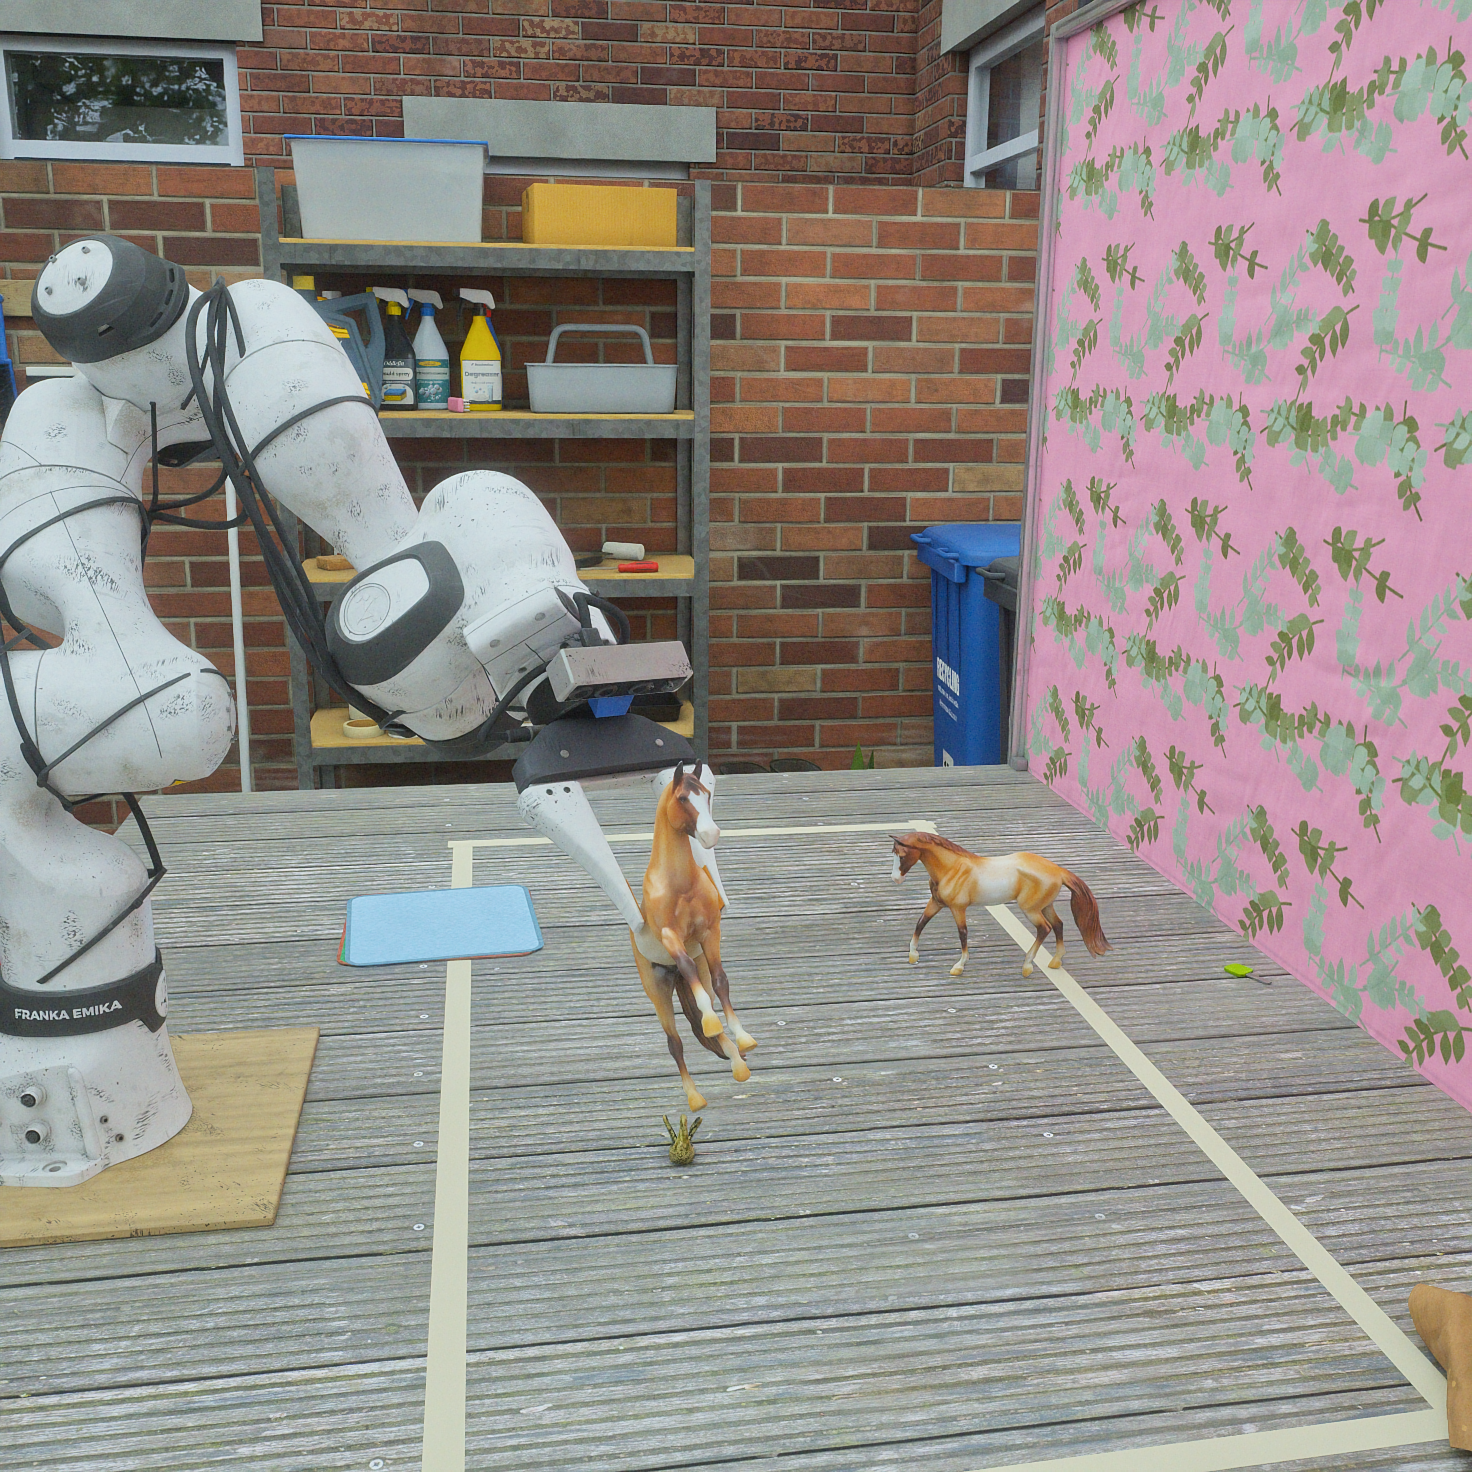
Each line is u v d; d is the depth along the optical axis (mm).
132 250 1123
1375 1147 1185
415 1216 1075
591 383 3307
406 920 1625
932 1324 962
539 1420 871
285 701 3682
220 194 3367
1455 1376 866
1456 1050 1258
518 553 978
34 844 1072
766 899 1709
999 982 1490
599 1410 880
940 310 3684
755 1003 1435
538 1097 1249
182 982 1467
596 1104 1239
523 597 903
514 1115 1219
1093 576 1984
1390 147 1309
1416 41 1268
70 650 1073
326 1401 885
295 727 3338
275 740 3701
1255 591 1565
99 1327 950
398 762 3396
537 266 3169
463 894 1704
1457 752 1244
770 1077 1288
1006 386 3758
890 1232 1063
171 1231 1048
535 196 3187
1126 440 1868
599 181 3486
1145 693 1837
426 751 3400
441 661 992
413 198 3433
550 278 3524
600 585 3364
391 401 3376
